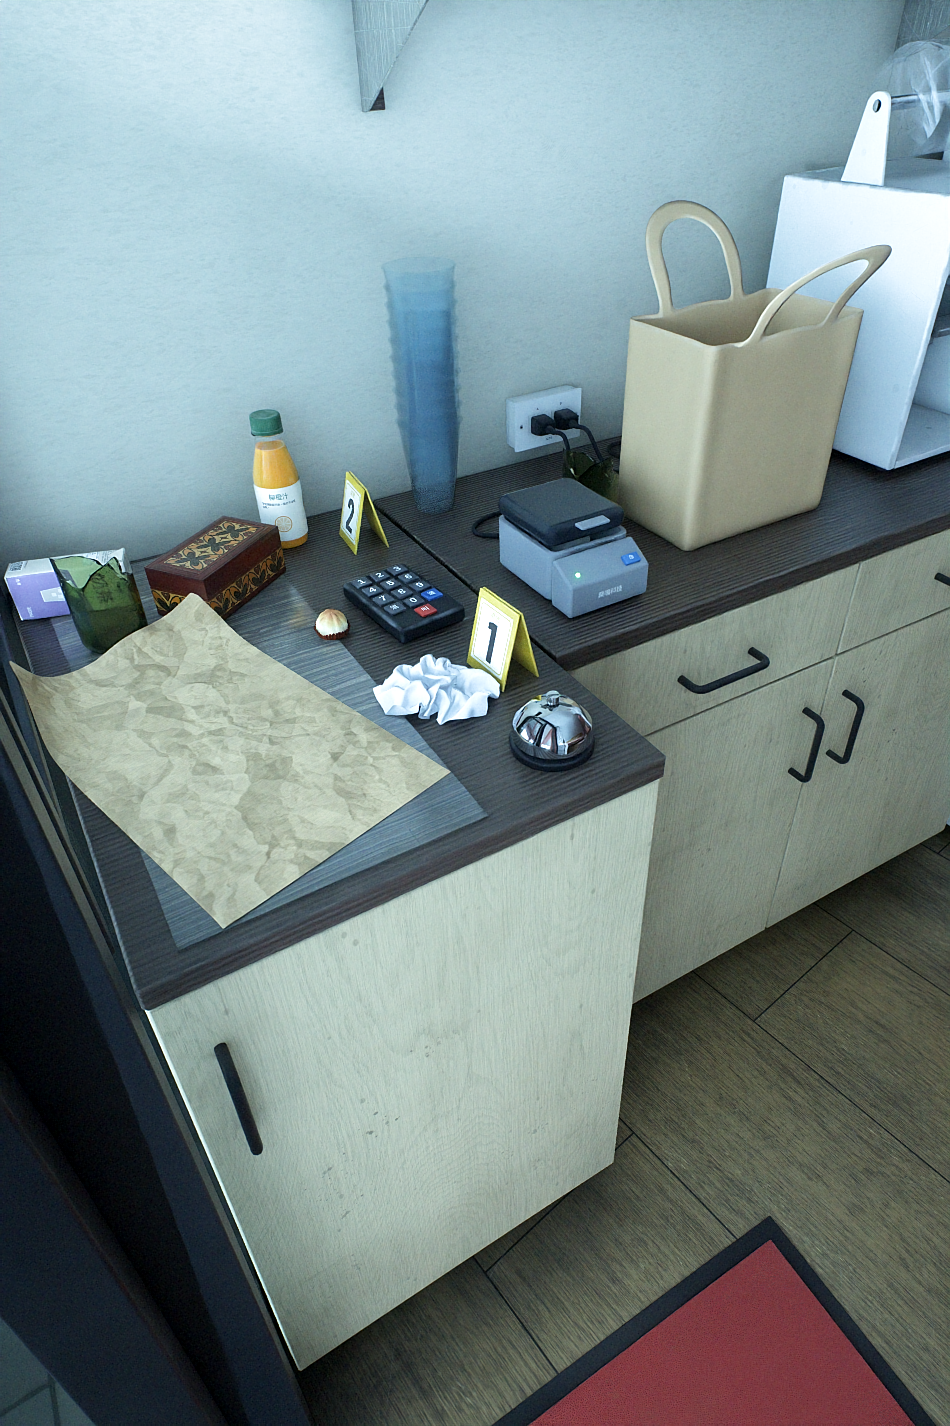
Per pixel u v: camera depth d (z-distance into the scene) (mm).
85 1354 603
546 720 828
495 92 1138
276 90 1018
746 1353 1236
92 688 963
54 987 496
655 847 1327
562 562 1036
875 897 1856
